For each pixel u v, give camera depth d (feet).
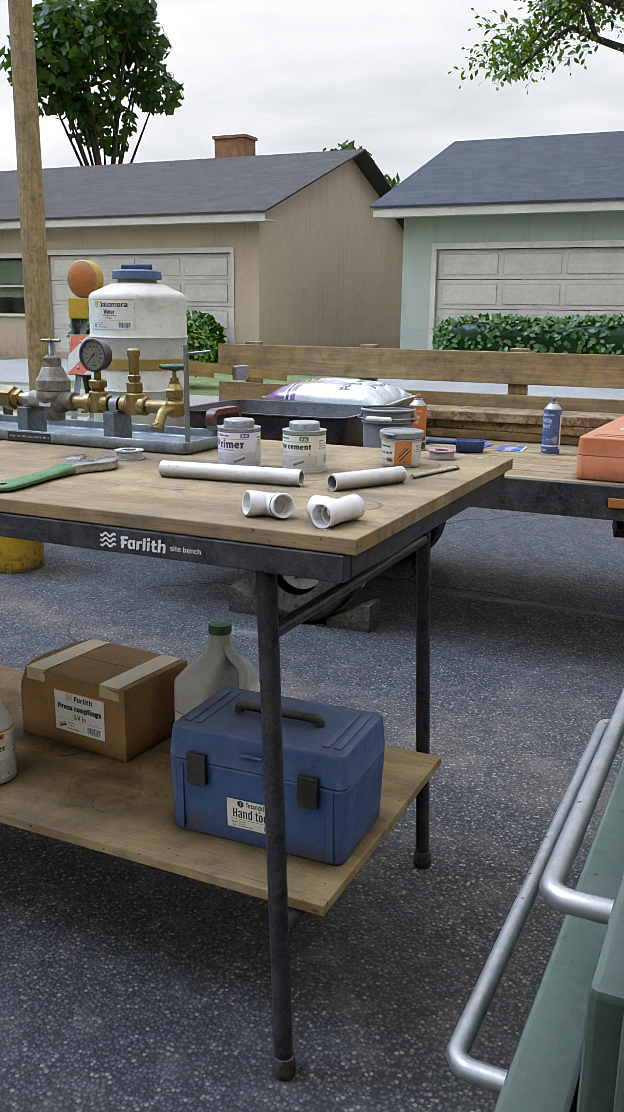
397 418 10.801
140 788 5.874
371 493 4.784
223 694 5.679
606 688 9.899
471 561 14.869
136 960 5.688
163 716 6.470
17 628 11.526
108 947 5.801
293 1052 4.843
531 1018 1.761
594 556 15.264
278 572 3.990
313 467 5.336
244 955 5.744
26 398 6.729
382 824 5.496
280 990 4.696
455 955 5.766
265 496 4.188
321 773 4.968
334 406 12.670
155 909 6.173
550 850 2.474
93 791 5.831
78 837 5.338
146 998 5.376
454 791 7.737
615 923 1.387
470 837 7.063
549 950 5.822
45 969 5.602
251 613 12.150
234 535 4.056
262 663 4.320
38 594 12.897
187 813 5.374
